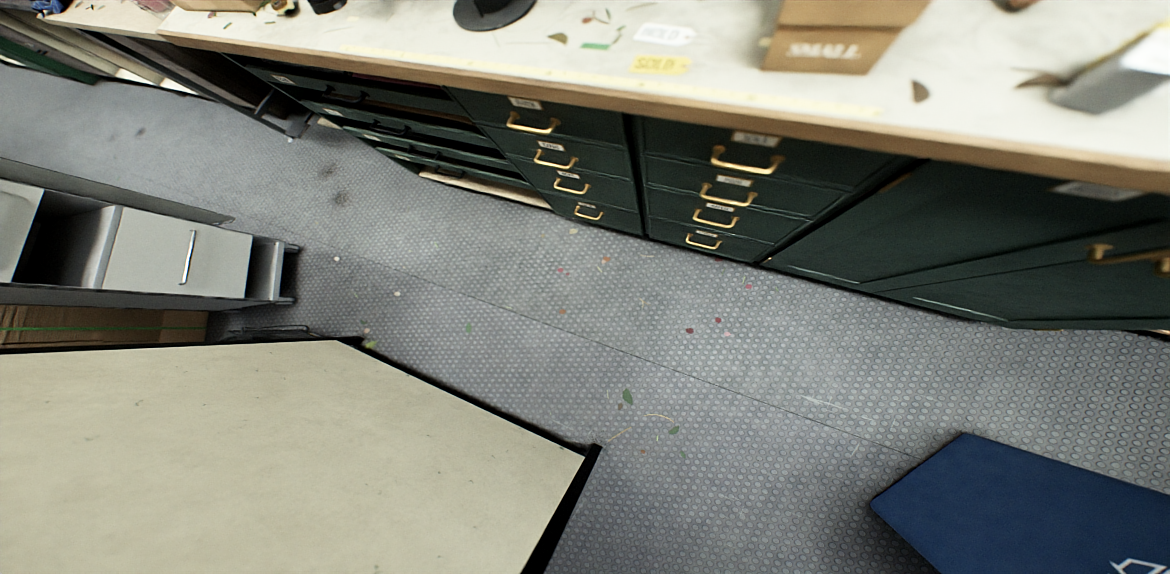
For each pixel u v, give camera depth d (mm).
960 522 748
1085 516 618
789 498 1004
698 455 1083
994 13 363
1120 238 432
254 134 2000
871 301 1096
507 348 1314
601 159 699
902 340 1050
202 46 733
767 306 1158
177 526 446
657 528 1054
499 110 632
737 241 937
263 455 617
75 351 737
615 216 1085
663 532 1048
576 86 456
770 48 369
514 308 1353
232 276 1361
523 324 1327
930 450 966
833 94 376
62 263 1072
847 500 975
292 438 687
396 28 570
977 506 755
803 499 997
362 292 1531
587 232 1375
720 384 1124
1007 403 958
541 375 1258
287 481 577
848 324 1093
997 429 947
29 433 509
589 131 601
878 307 1088
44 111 2625
